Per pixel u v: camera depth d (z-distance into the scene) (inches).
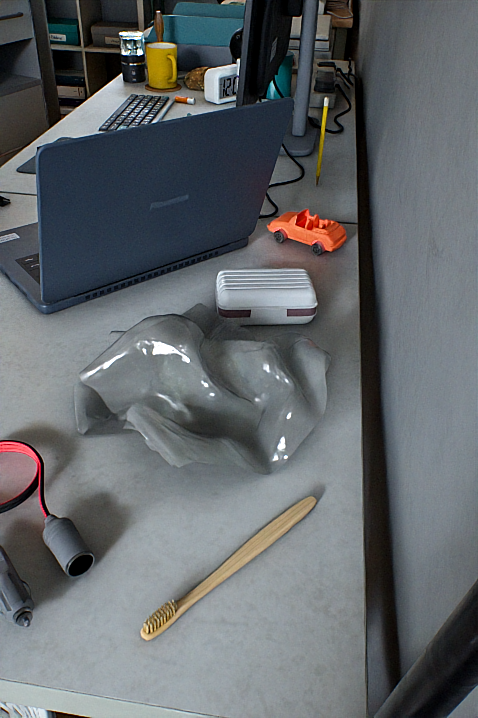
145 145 24.69
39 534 19.19
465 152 16.16
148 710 15.41
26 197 39.73
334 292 31.39
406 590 17.25
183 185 27.90
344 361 26.78
